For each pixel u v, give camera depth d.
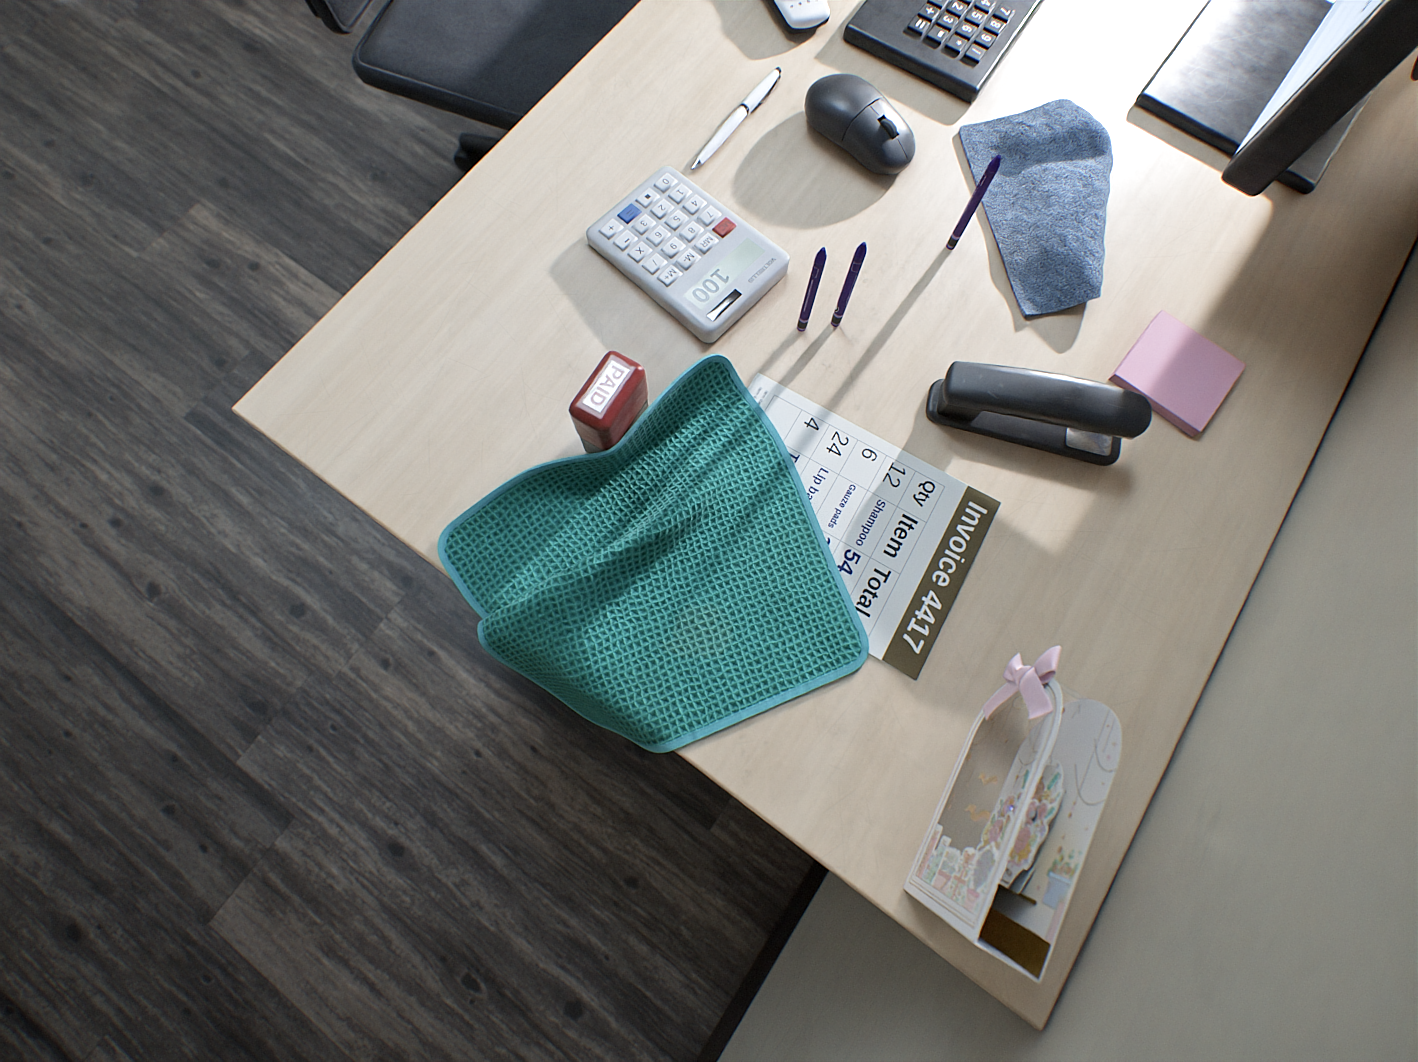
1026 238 0.593
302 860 1.119
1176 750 0.488
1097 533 0.528
